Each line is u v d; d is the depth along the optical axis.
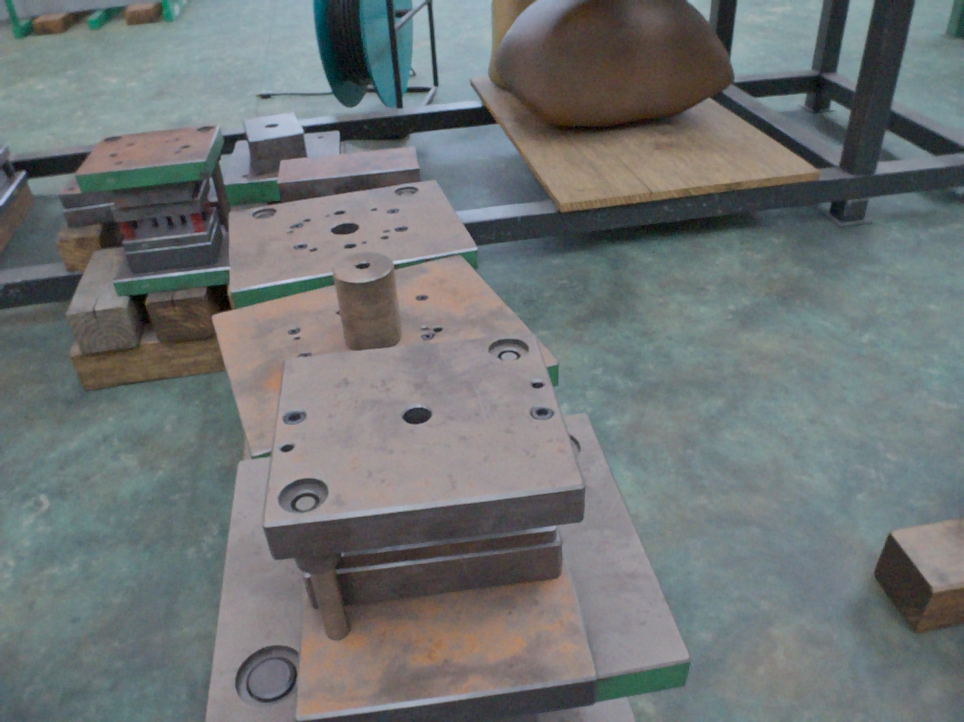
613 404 1.069
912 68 2.328
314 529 0.326
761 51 2.540
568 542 0.461
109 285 1.127
